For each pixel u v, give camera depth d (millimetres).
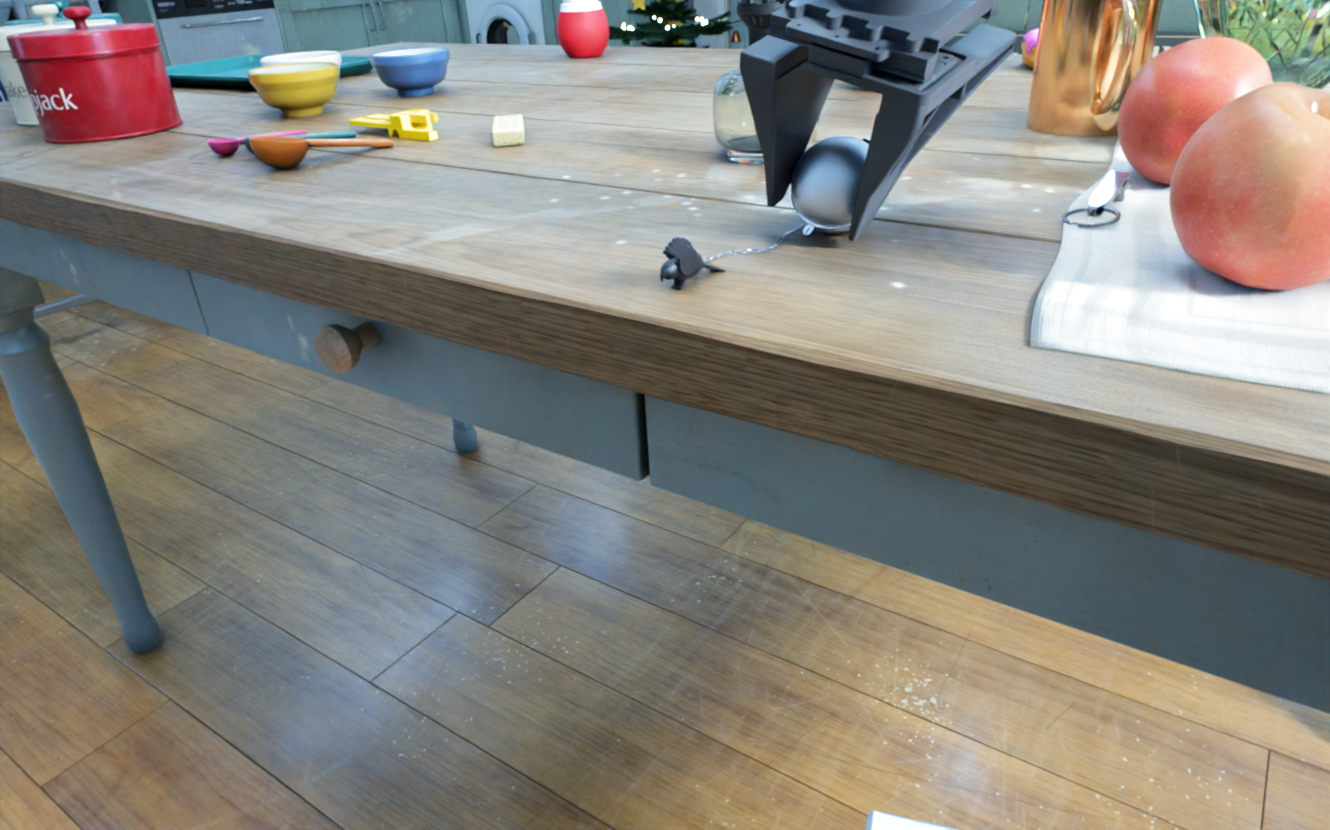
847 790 1098
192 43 4096
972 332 352
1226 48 474
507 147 727
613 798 1105
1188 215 369
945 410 319
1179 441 278
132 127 861
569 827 1072
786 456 467
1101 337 338
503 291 429
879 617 1371
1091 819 1046
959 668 1269
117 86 842
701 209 531
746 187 572
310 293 528
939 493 423
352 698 1277
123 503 1776
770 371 357
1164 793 1072
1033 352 333
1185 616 378
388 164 691
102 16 1091
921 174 579
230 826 1098
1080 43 627
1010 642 1309
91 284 890
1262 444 268
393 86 1000
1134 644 397
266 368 2331
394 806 1111
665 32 2971
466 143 751
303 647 1377
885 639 1328
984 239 454
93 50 820
